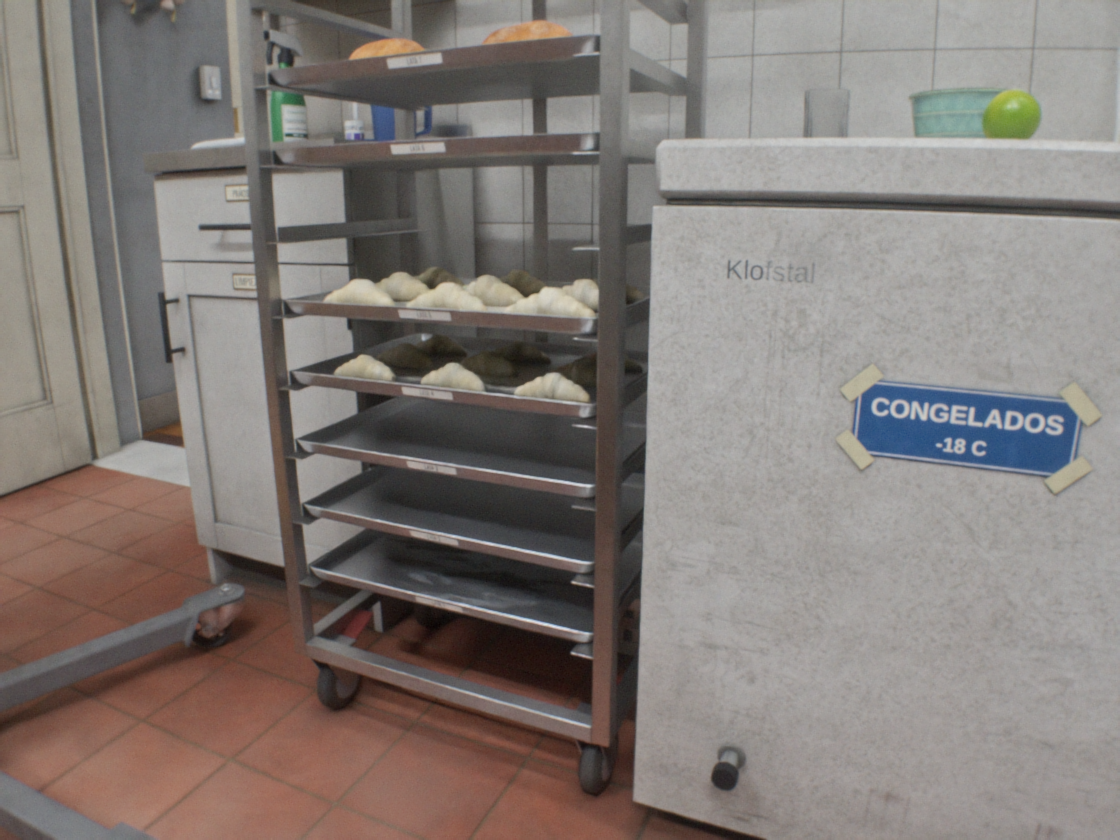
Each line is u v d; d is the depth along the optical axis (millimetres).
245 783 1075
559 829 1002
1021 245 648
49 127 2168
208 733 1179
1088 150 608
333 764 1120
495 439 1157
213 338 1454
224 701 1259
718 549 838
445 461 1062
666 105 1405
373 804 1043
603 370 859
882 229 693
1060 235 633
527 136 845
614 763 1093
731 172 736
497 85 1011
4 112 2003
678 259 779
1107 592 683
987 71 1178
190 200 1384
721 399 796
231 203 1345
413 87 1016
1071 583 695
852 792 842
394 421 1251
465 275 1617
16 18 1978
